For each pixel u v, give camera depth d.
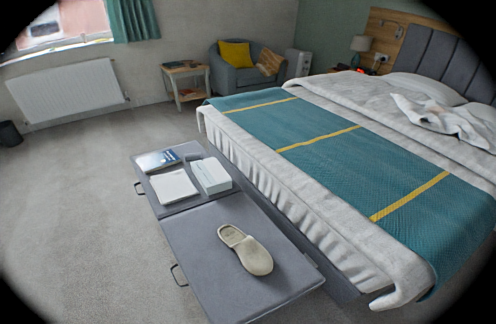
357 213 0.756
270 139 1.068
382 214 0.720
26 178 1.737
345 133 1.110
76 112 2.367
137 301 1.046
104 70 2.204
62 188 1.655
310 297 1.071
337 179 0.846
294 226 1.058
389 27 1.921
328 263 0.916
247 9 2.478
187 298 1.069
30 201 1.543
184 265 0.788
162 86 2.734
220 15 2.405
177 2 2.115
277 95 1.468
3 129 1.928
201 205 1.008
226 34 2.606
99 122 2.458
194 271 0.770
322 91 1.446
